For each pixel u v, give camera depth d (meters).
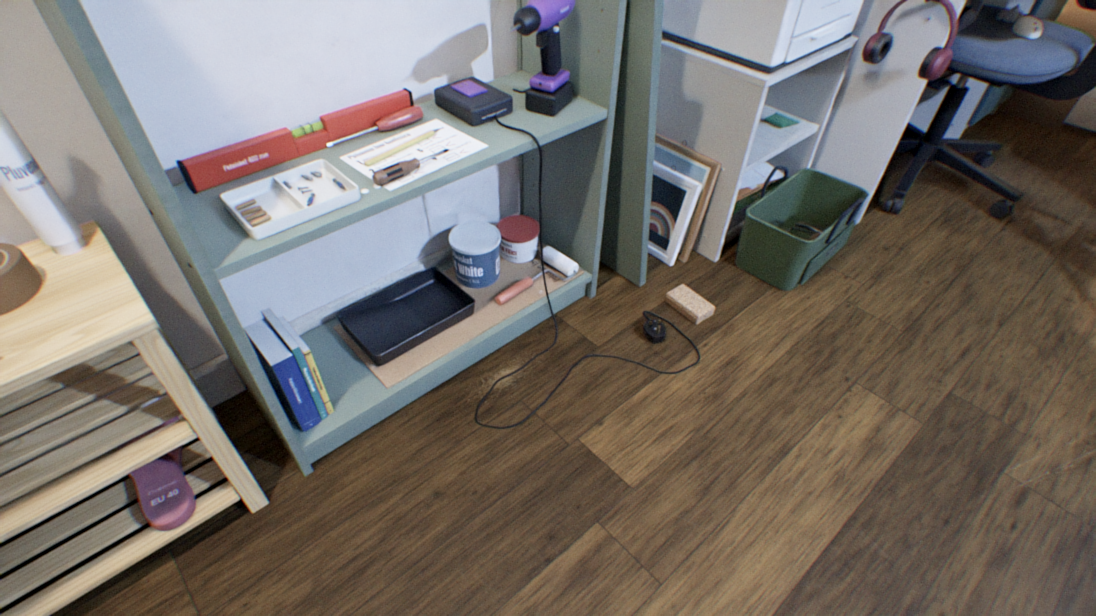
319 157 0.990
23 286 0.745
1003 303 1.491
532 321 1.397
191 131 0.935
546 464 1.139
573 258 1.461
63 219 0.797
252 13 0.904
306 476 1.115
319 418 1.103
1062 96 1.537
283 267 1.182
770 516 1.066
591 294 1.478
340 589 0.965
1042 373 1.322
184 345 1.128
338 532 1.035
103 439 0.864
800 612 0.947
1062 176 1.951
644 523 1.054
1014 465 1.149
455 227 1.363
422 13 1.091
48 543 0.946
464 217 1.452
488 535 1.034
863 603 0.958
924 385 1.293
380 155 0.981
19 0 0.726
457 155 0.999
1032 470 1.141
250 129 0.995
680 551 1.017
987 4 1.862
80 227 0.873
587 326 1.415
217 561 0.996
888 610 0.950
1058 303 1.493
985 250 1.652
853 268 1.587
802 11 1.208
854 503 1.086
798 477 1.124
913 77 1.447
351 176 0.947
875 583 0.981
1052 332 1.417
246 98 0.964
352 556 1.005
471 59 1.217
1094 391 1.286
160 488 0.987
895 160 2.017
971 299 1.501
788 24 1.202
